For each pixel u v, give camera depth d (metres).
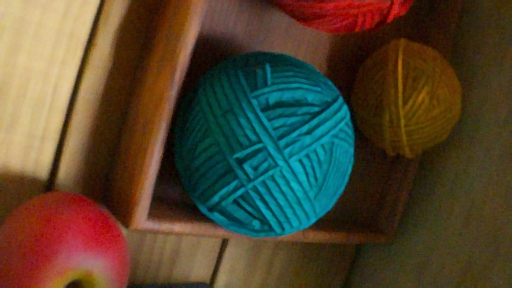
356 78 0.301
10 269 0.156
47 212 0.167
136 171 0.196
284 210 0.189
